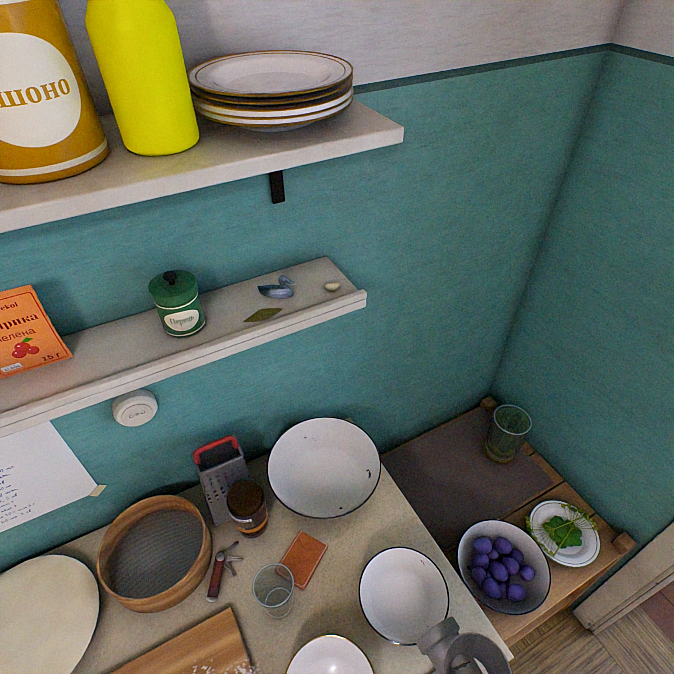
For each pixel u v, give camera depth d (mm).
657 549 1109
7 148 373
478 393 1489
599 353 1081
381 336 1045
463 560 1110
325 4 567
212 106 446
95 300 661
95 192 387
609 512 1223
